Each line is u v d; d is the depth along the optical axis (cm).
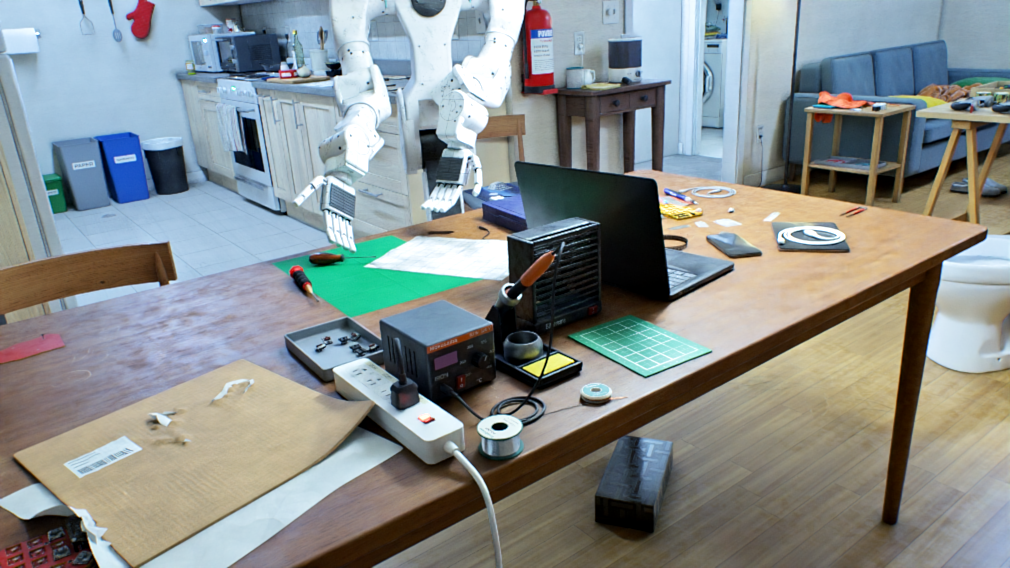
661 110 394.0
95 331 132.7
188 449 92.7
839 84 493.2
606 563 176.5
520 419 94.9
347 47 201.7
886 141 456.5
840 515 187.6
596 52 395.5
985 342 248.6
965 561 170.2
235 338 126.0
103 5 569.9
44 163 571.8
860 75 507.1
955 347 252.6
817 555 174.8
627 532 186.4
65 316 140.7
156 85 605.7
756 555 176.0
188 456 91.2
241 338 125.8
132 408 103.8
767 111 500.1
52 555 74.4
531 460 88.7
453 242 170.7
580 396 100.3
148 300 146.4
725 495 197.9
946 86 528.2
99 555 73.4
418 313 107.5
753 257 149.1
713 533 184.1
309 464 87.7
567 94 371.8
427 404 93.8
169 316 137.5
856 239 156.0
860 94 506.3
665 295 129.4
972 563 169.5
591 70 380.3
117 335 130.3
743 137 488.9
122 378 114.0
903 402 171.4
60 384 113.3
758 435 223.8
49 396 109.7
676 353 110.1
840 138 479.2
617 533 186.2
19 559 74.5
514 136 376.1
